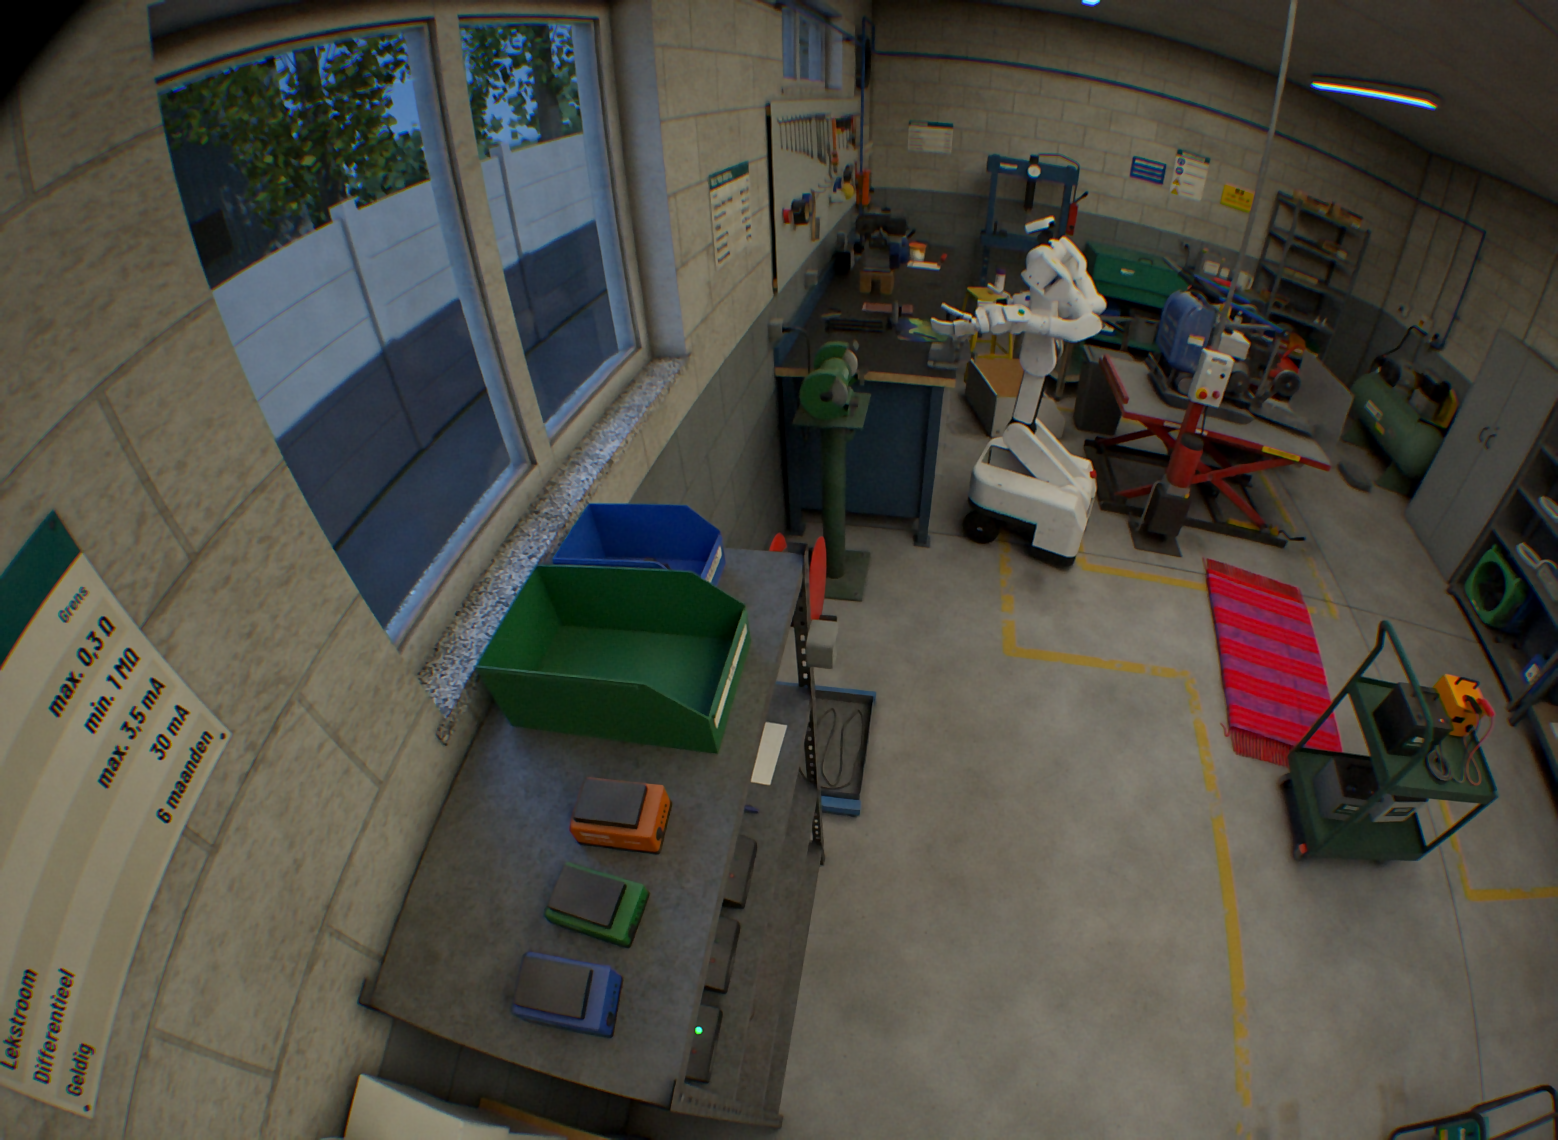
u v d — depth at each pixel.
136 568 0.306
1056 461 2.775
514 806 0.828
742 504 2.312
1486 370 2.515
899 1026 1.838
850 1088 1.725
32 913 0.194
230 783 0.448
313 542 0.531
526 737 0.896
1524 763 2.380
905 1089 1.723
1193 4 1.630
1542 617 2.591
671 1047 0.655
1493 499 2.698
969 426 3.870
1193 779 2.353
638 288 1.345
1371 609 3.025
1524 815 2.186
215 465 0.372
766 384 2.367
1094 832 2.225
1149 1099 1.667
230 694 0.443
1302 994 1.821
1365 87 1.673
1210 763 2.397
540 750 0.883
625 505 1.027
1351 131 2.698
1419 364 3.585
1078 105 3.354
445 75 0.494
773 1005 1.410
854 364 2.255
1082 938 1.995
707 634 1.001
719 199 1.447
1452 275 2.843
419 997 0.659
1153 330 4.559
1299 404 3.019
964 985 1.913
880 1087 1.727
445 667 0.883
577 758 0.876
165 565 0.339
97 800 0.279
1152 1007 1.845
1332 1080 1.622
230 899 0.441
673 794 0.846
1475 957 1.801
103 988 0.259
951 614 2.845
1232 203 3.684
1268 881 2.087
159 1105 0.291
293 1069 0.498
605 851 0.795
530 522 1.091
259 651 0.477
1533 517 2.593
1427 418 3.377
